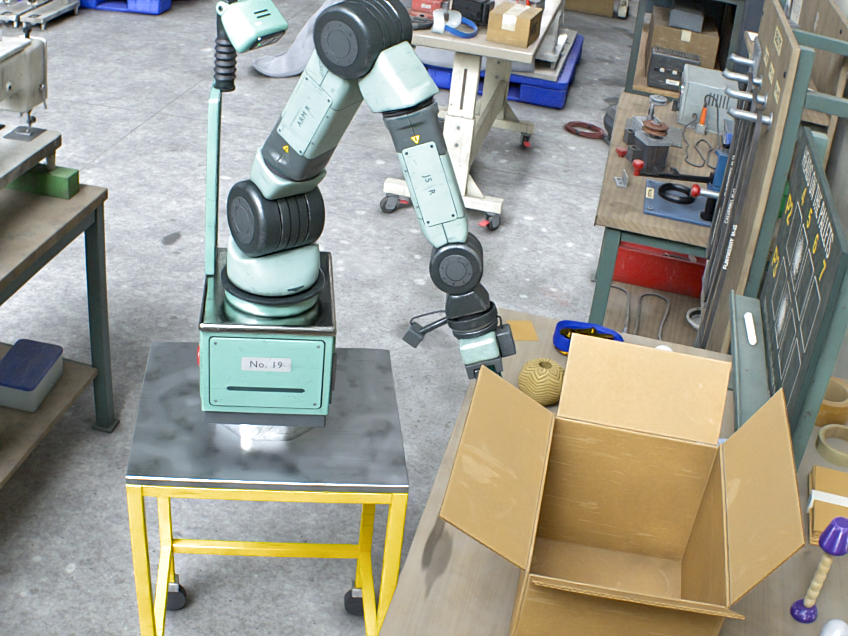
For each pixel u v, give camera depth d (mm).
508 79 4809
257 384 1671
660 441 1383
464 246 1411
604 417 1393
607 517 1458
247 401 1686
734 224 2009
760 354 1687
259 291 1623
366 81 1354
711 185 2623
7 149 2341
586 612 1148
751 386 1601
